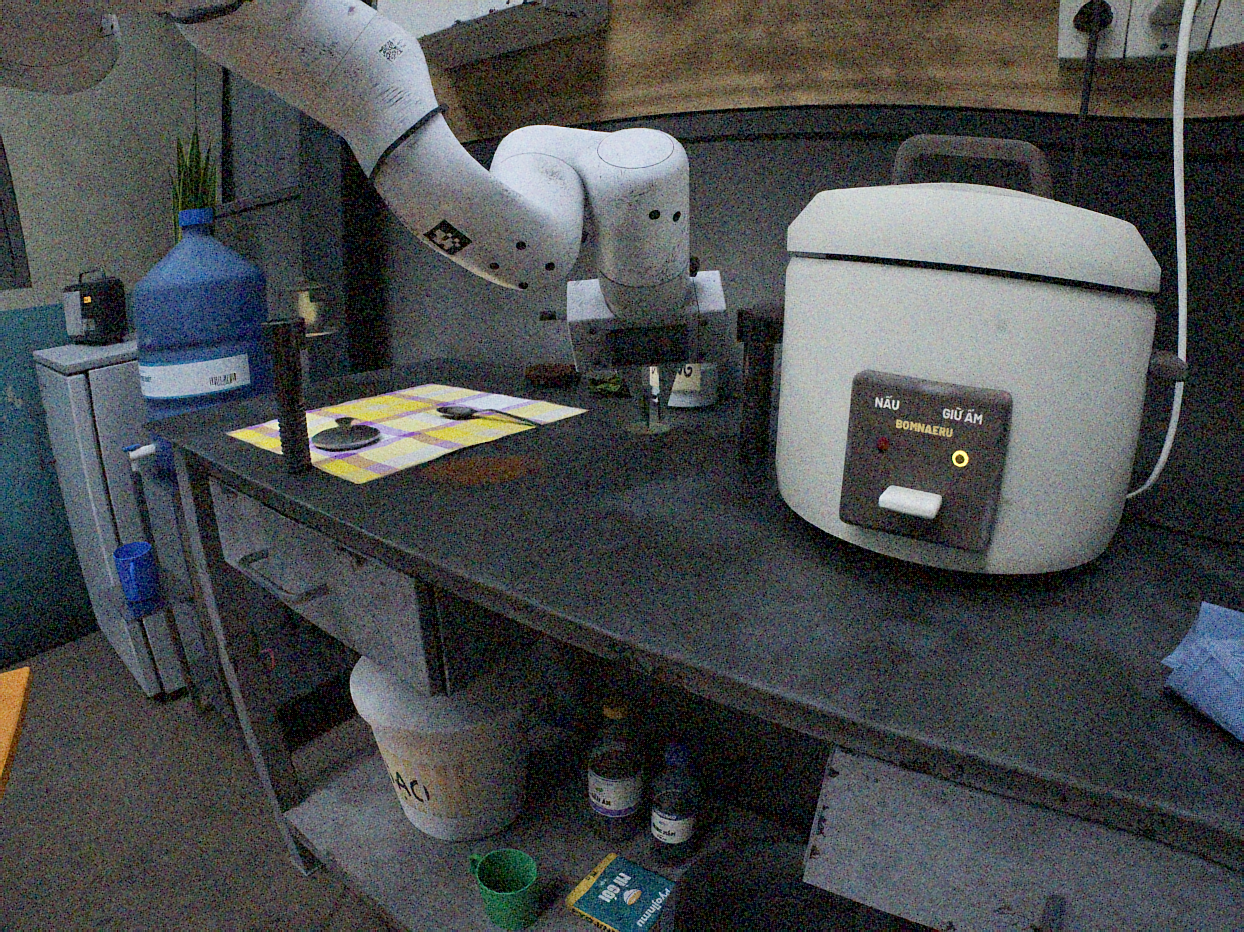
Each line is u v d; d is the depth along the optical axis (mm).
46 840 965
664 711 1096
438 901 820
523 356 1074
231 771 1212
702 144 811
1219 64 473
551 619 419
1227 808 200
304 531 587
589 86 877
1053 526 354
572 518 494
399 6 842
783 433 472
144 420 1261
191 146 1286
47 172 1323
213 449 652
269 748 915
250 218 1496
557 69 898
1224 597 351
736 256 828
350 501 519
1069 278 310
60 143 1331
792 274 439
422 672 528
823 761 940
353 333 1237
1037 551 360
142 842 989
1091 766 231
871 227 357
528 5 732
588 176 462
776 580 404
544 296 1019
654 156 447
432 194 397
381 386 944
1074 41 509
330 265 1133
